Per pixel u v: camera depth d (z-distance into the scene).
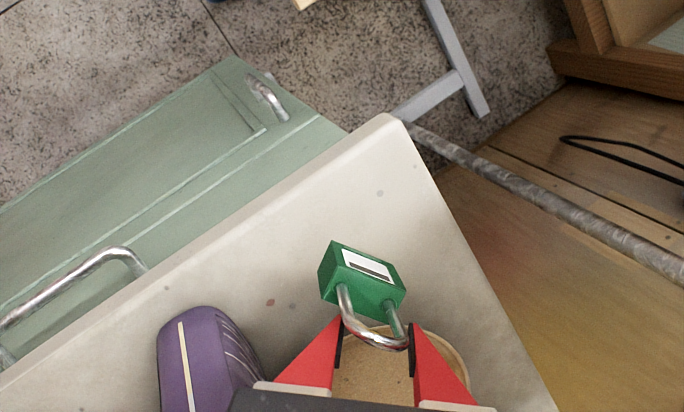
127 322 0.367
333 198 0.384
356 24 1.270
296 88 1.272
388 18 1.288
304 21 1.234
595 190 1.095
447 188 1.349
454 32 1.311
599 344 0.836
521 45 1.410
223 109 0.776
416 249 0.417
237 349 0.347
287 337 0.406
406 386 0.447
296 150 0.530
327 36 1.258
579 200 1.095
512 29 1.389
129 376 0.379
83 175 0.878
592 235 0.755
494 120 1.451
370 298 0.298
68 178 0.914
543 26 1.412
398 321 0.274
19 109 1.119
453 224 0.421
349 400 0.196
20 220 0.856
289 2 1.213
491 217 1.184
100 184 0.785
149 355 0.378
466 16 1.343
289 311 0.400
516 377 0.486
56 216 0.768
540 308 0.940
